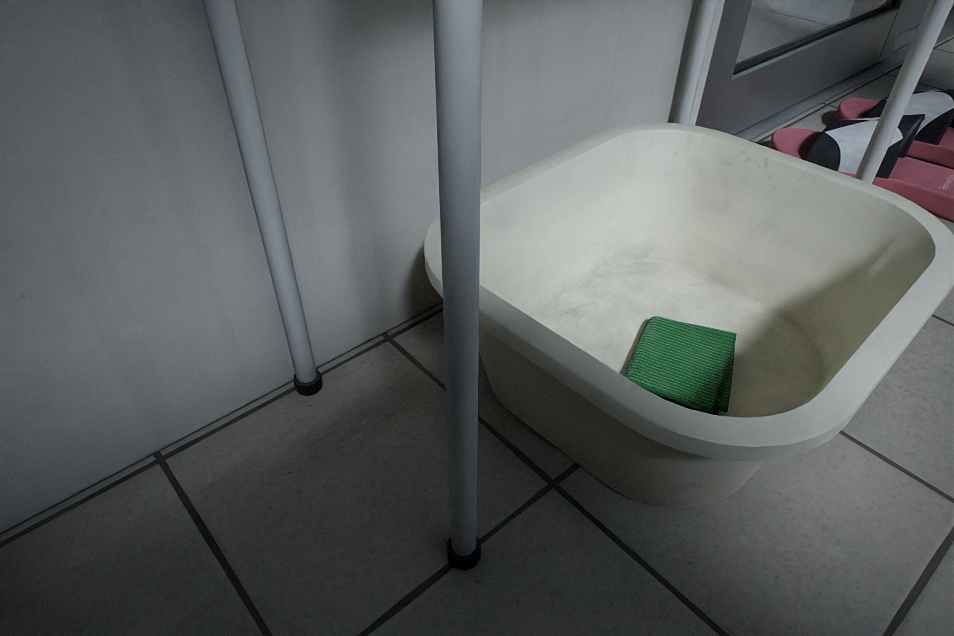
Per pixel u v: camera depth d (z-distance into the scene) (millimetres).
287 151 422
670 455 377
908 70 517
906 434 491
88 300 384
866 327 499
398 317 578
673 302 603
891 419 502
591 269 625
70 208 352
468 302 268
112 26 323
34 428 402
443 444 480
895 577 404
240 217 423
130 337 414
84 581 397
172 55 348
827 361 540
